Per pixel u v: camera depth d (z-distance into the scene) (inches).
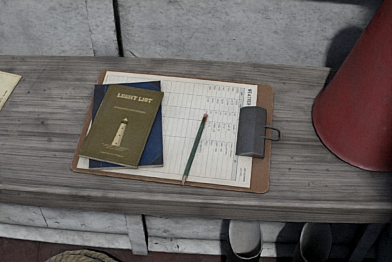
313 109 36.50
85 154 33.81
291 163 34.15
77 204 32.98
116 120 35.50
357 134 32.67
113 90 37.14
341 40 40.73
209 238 67.62
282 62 43.15
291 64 43.24
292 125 36.05
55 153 34.63
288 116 36.53
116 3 39.43
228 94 37.50
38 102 37.35
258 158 34.25
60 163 34.14
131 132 34.88
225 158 34.19
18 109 36.97
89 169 33.53
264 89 37.88
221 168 33.72
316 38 40.82
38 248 67.12
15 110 36.91
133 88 37.24
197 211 32.60
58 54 43.94
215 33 41.24
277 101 37.36
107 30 38.19
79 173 33.68
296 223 63.45
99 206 32.95
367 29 30.18
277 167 33.97
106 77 38.53
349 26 39.53
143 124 35.29
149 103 36.38
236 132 35.46
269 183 33.24
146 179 33.29
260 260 66.40
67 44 42.99
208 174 33.45
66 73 39.08
